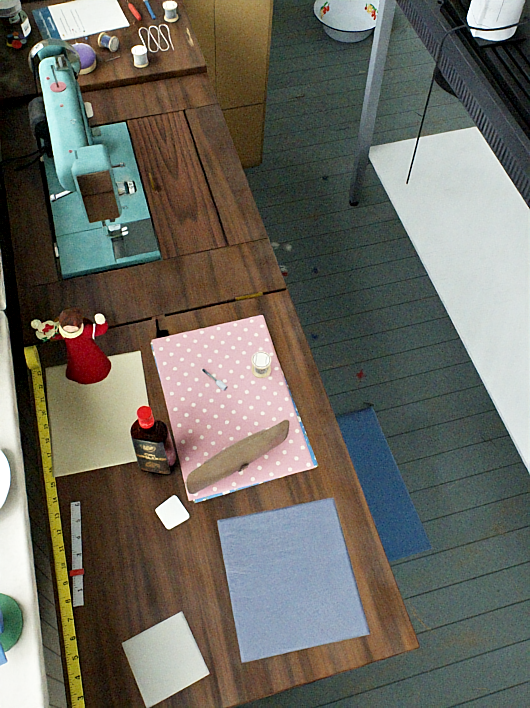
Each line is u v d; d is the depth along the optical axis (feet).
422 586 5.658
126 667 3.076
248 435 3.670
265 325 4.038
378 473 6.161
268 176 8.061
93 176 3.754
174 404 3.758
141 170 4.683
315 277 7.300
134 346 3.952
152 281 4.196
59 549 3.342
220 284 4.192
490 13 4.404
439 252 6.536
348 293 7.198
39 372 3.852
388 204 7.862
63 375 3.843
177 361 3.900
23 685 2.498
